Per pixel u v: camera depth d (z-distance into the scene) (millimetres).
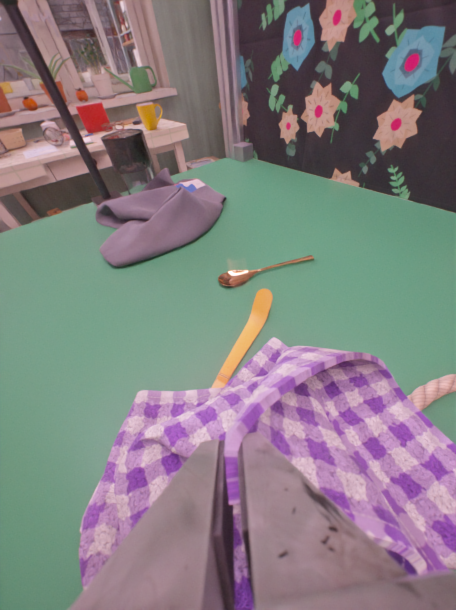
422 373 188
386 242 313
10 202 1553
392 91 334
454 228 320
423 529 112
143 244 328
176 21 1497
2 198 1520
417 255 289
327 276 278
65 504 152
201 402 181
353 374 160
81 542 121
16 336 260
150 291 291
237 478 67
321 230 349
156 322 254
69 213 487
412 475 129
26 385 216
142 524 50
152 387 203
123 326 255
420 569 81
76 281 320
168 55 1570
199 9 1525
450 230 317
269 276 288
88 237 405
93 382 211
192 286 289
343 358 122
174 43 1552
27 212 1633
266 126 538
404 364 195
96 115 1324
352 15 328
